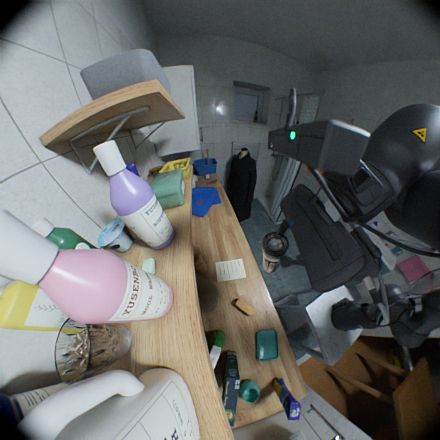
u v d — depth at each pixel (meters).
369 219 0.073
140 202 0.131
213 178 1.221
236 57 0.536
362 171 0.054
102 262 0.054
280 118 1.217
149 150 0.535
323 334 0.291
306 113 0.706
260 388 0.144
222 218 0.755
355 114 0.563
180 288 0.163
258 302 0.395
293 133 0.057
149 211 0.151
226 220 0.742
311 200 0.149
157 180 0.308
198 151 1.393
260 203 2.299
